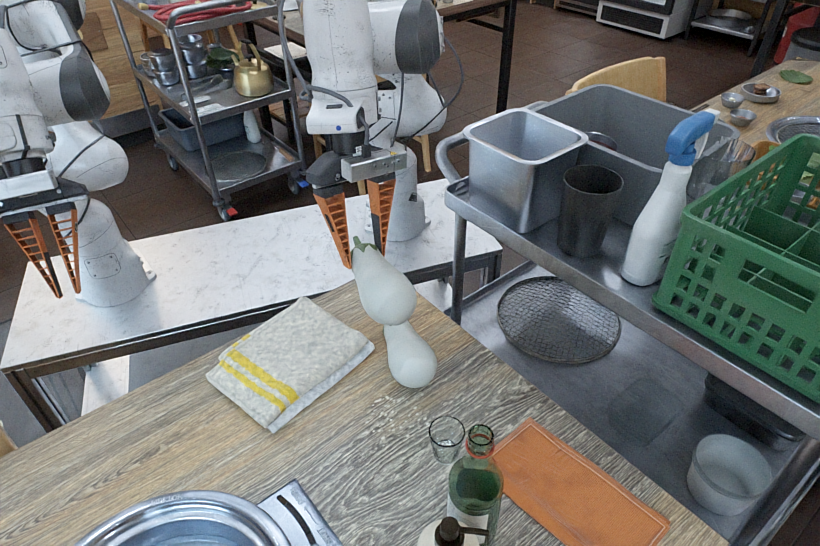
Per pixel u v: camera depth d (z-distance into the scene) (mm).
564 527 727
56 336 1278
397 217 1494
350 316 1049
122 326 1299
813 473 994
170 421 877
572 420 864
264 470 809
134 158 3057
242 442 846
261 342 958
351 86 716
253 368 914
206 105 2309
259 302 1353
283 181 2839
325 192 773
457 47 4329
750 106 1717
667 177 793
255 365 919
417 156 3012
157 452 835
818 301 654
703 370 1177
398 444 838
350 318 1045
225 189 2406
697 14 4426
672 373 1173
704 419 1085
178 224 2565
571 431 849
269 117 3089
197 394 916
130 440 852
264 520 749
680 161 771
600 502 760
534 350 1229
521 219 974
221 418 880
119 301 1353
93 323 1308
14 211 813
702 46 4240
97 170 1164
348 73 712
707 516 939
